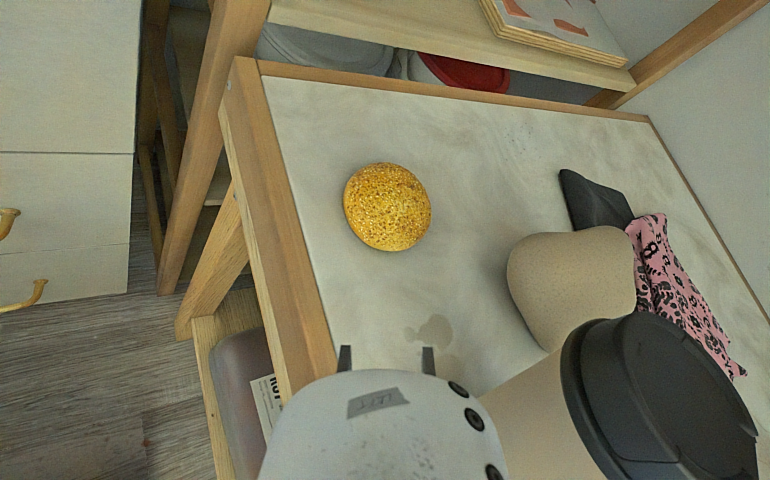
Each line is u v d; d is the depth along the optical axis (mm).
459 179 400
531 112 522
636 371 172
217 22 362
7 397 767
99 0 303
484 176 421
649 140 667
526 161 470
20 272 650
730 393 194
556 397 194
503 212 412
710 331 484
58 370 818
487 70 785
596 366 180
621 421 165
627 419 163
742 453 175
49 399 794
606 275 321
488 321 342
